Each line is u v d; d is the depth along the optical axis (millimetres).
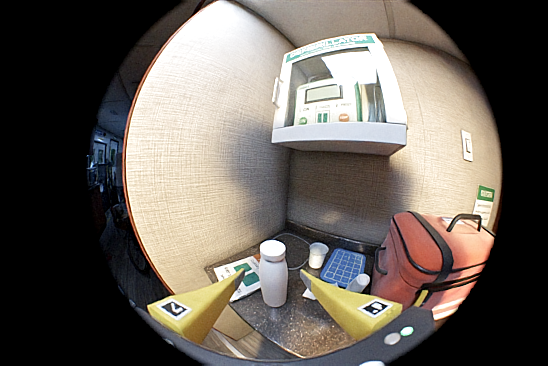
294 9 151
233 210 329
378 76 172
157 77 69
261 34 242
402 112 158
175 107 145
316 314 143
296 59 289
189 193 213
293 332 94
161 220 144
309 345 59
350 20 167
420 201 255
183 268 166
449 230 77
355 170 396
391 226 233
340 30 253
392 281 103
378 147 240
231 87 253
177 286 124
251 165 372
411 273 72
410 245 108
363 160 377
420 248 86
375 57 156
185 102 163
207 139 239
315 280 91
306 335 86
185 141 190
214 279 196
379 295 107
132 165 79
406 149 283
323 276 269
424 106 207
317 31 292
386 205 333
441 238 73
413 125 254
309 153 495
